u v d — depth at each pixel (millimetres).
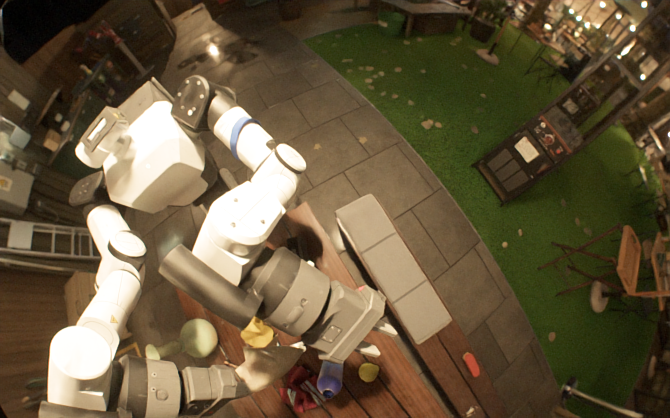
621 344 935
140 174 301
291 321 172
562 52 1718
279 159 369
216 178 581
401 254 1024
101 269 197
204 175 486
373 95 2033
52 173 940
